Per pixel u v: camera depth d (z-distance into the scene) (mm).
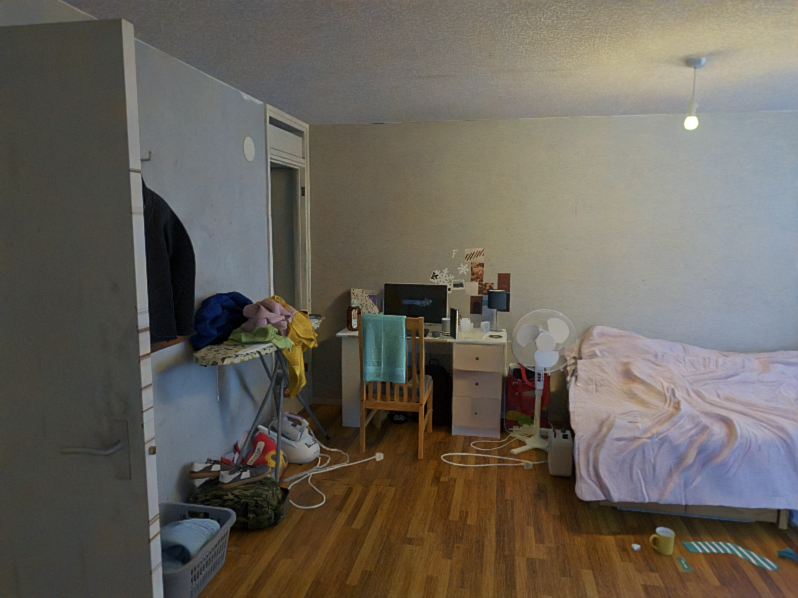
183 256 2470
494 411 3903
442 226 4298
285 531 2737
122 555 1342
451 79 3004
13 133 1251
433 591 2297
